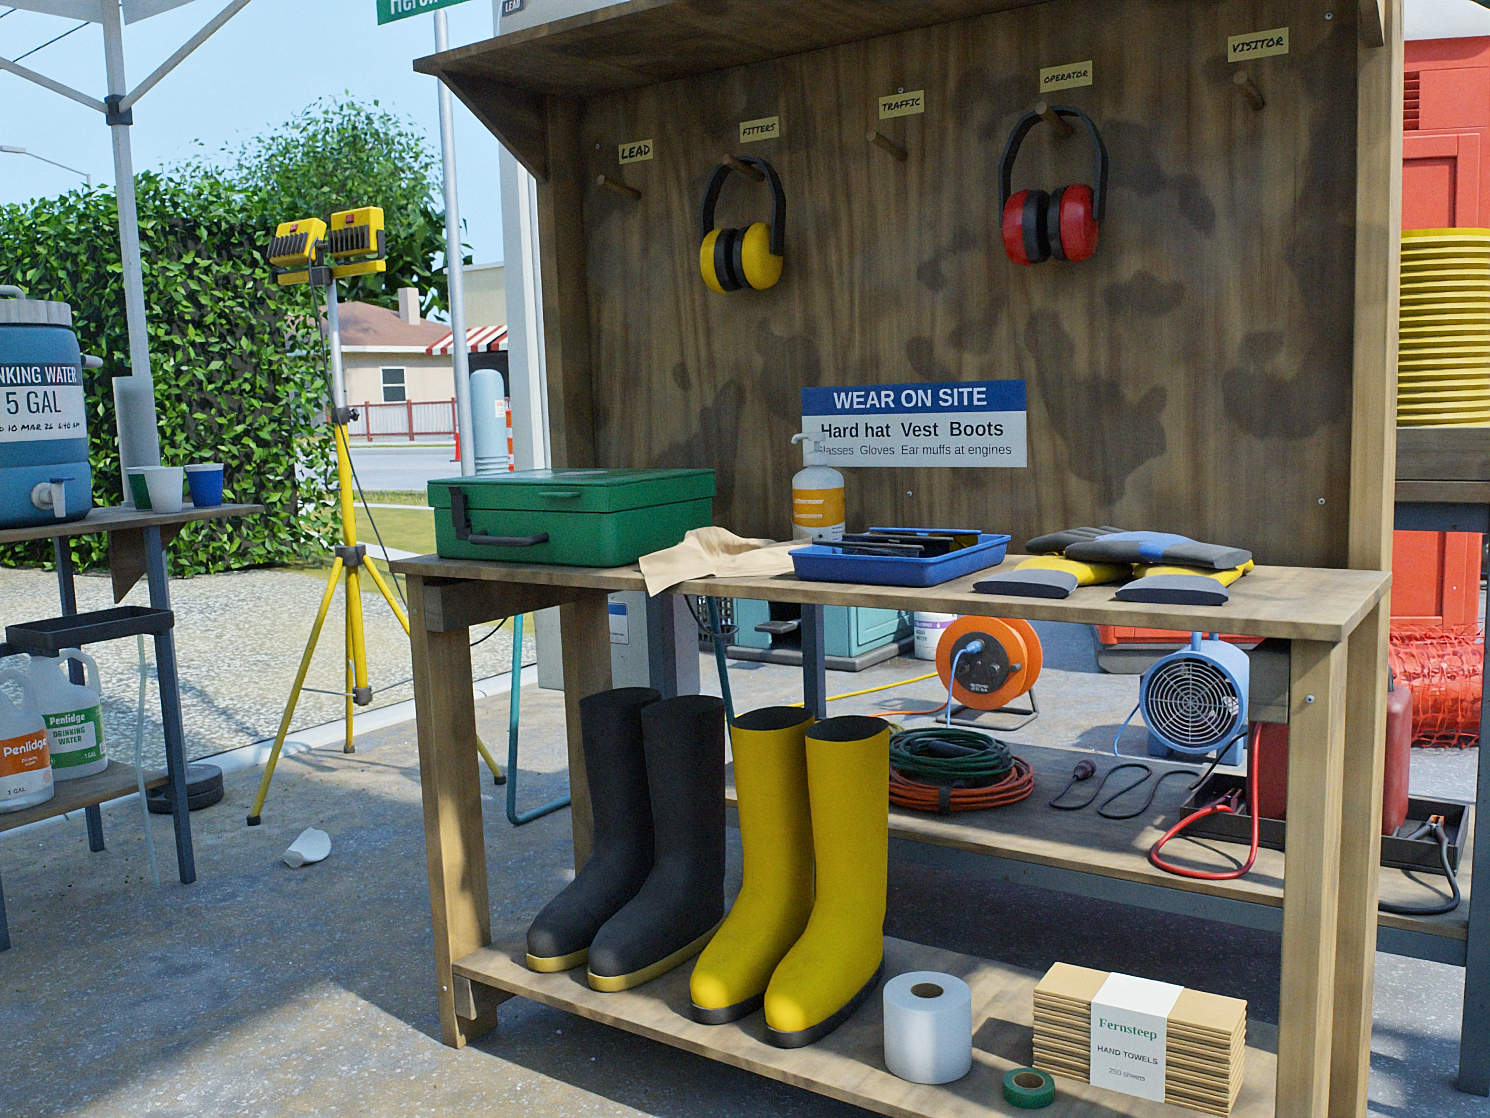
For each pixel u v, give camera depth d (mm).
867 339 1830
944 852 2141
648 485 1728
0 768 2409
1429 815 2070
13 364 2365
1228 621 1184
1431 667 3260
